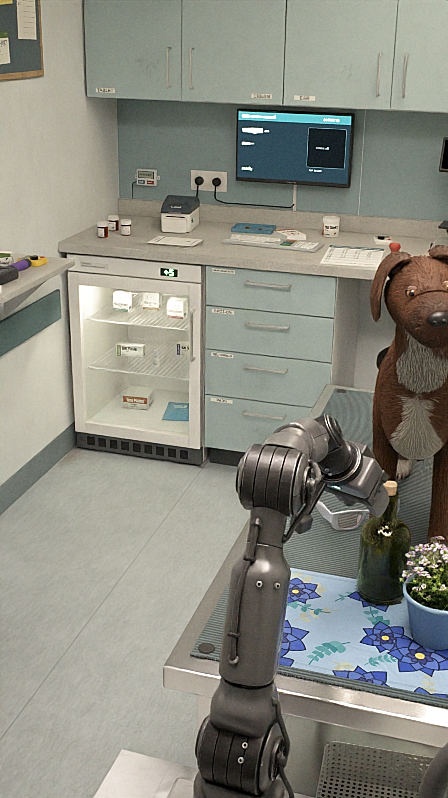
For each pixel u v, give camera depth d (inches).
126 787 54.84
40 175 136.37
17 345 134.68
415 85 131.91
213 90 140.47
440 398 56.94
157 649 108.50
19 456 140.85
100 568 124.22
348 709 50.76
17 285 116.36
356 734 83.49
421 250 142.61
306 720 85.08
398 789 77.33
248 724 38.87
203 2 136.38
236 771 39.17
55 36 135.47
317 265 133.28
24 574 122.59
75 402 154.24
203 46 138.61
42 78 133.37
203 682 53.05
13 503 140.33
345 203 153.24
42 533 132.36
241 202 158.31
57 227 143.56
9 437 137.14
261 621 38.62
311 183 150.51
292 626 56.94
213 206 159.22
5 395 134.48
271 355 141.07
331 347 137.83
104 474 149.67
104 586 120.32
